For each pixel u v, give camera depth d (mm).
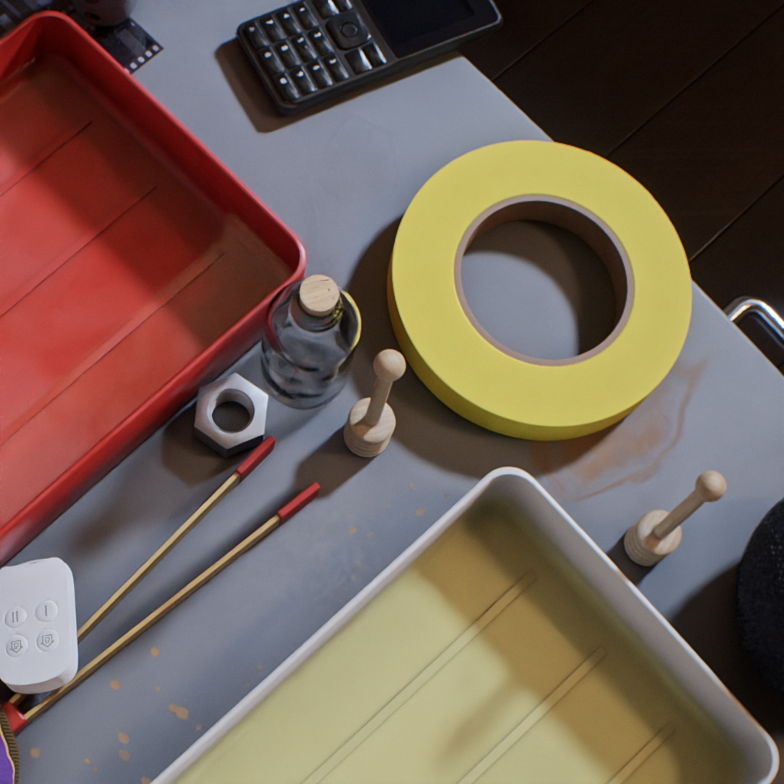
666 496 763
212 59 795
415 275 753
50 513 742
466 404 750
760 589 695
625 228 756
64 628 729
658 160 1739
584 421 743
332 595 757
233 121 790
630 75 1754
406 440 767
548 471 765
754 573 701
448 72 794
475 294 777
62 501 741
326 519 762
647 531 734
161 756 747
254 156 787
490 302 777
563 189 759
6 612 739
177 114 791
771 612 689
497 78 1753
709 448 767
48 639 728
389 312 773
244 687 751
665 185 1735
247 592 757
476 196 758
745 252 1724
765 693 750
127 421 719
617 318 765
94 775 746
